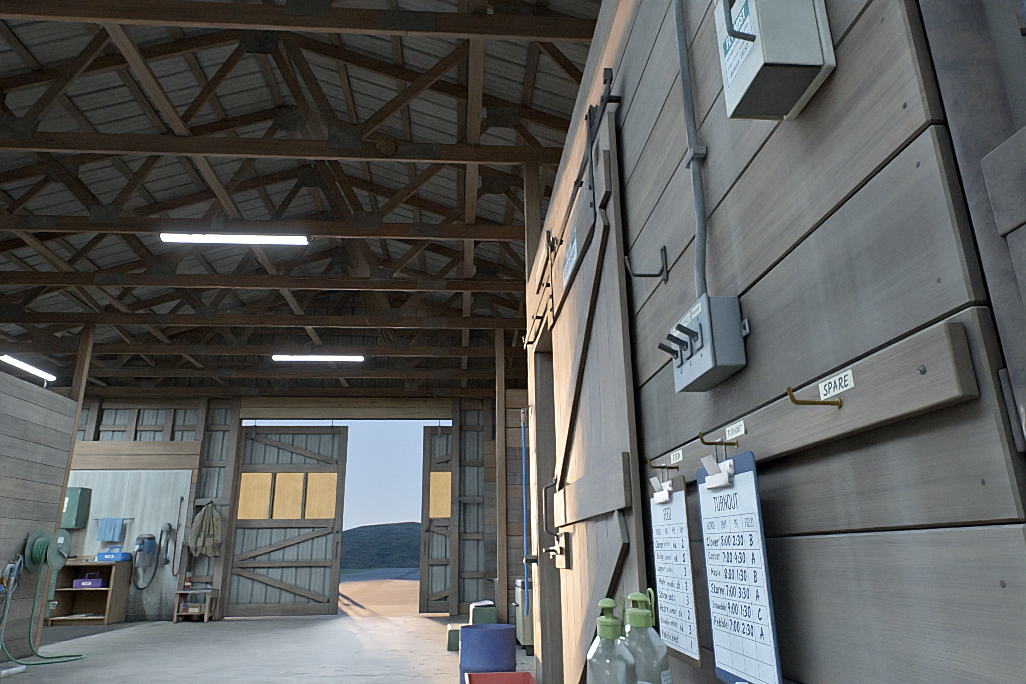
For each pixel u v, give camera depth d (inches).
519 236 234.76
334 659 249.94
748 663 36.74
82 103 263.21
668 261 57.66
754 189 40.94
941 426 24.94
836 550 31.82
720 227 46.23
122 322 313.43
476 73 161.41
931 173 25.65
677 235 55.35
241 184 338.73
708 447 45.94
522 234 235.07
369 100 281.46
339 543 442.74
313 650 274.87
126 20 136.96
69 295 383.77
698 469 44.65
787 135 36.87
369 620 401.19
